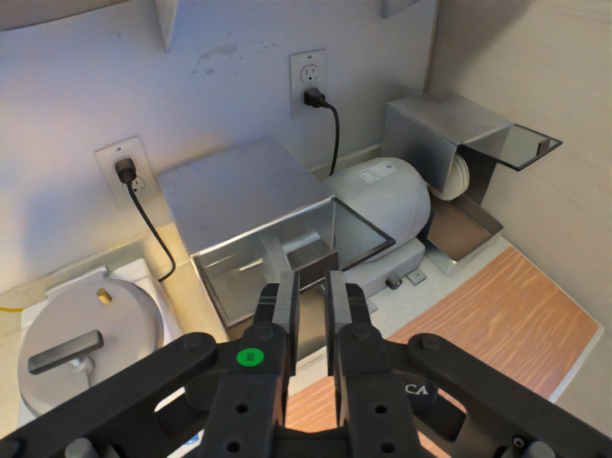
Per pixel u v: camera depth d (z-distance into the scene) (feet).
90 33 1.064
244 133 1.768
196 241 1.076
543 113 1.605
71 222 1.501
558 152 1.612
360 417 0.179
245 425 0.174
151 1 1.116
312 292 1.820
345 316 0.317
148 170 1.572
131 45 1.186
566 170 1.603
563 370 1.414
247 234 1.085
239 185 1.285
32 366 0.840
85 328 1.115
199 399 0.264
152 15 1.155
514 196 2.023
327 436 0.189
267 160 1.404
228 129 1.701
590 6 1.164
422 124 1.642
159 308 1.270
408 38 1.924
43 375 0.961
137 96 1.337
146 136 1.477
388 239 0.989
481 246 1.919
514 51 1.597
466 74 1.978
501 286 1.850
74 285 1.267
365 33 1.748
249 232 1.087
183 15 1.222
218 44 1.388
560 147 1.588
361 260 0.932
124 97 1.307
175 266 1.841
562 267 1.828
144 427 0.208
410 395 0.262
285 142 1.956
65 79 1.113
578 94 1.369
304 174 1.326
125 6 1.074
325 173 2.260
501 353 1.541
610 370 1.650
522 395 0.196
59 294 1.230
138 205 1.354
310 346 1.571
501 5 1.523
